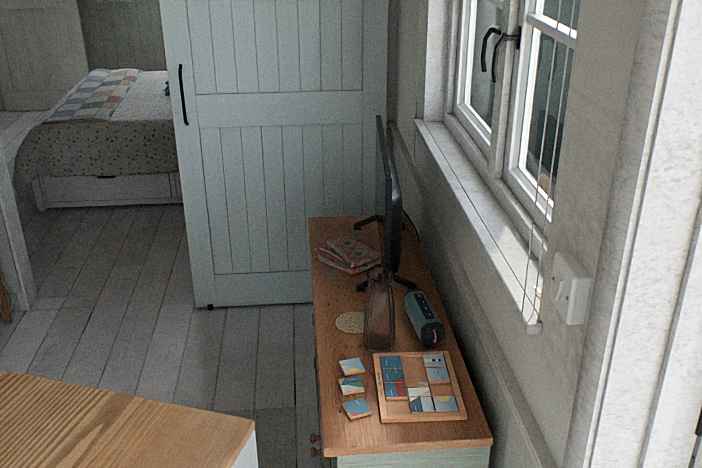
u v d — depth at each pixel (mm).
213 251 3142
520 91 1629
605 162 973
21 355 2948
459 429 1467
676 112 806
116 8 6098
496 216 1656
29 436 1393
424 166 2352
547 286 1222
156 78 5081
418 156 2459
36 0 5821
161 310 3258
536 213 1526
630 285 907
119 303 3316
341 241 2214
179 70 2730
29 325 3152
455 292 1920
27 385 1537
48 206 4268
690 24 762
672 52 775
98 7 6082
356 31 2766
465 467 1487
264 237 3132
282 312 3237
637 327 938
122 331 3105
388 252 1840
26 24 5901
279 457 2410
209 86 2815
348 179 3042
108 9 6096
